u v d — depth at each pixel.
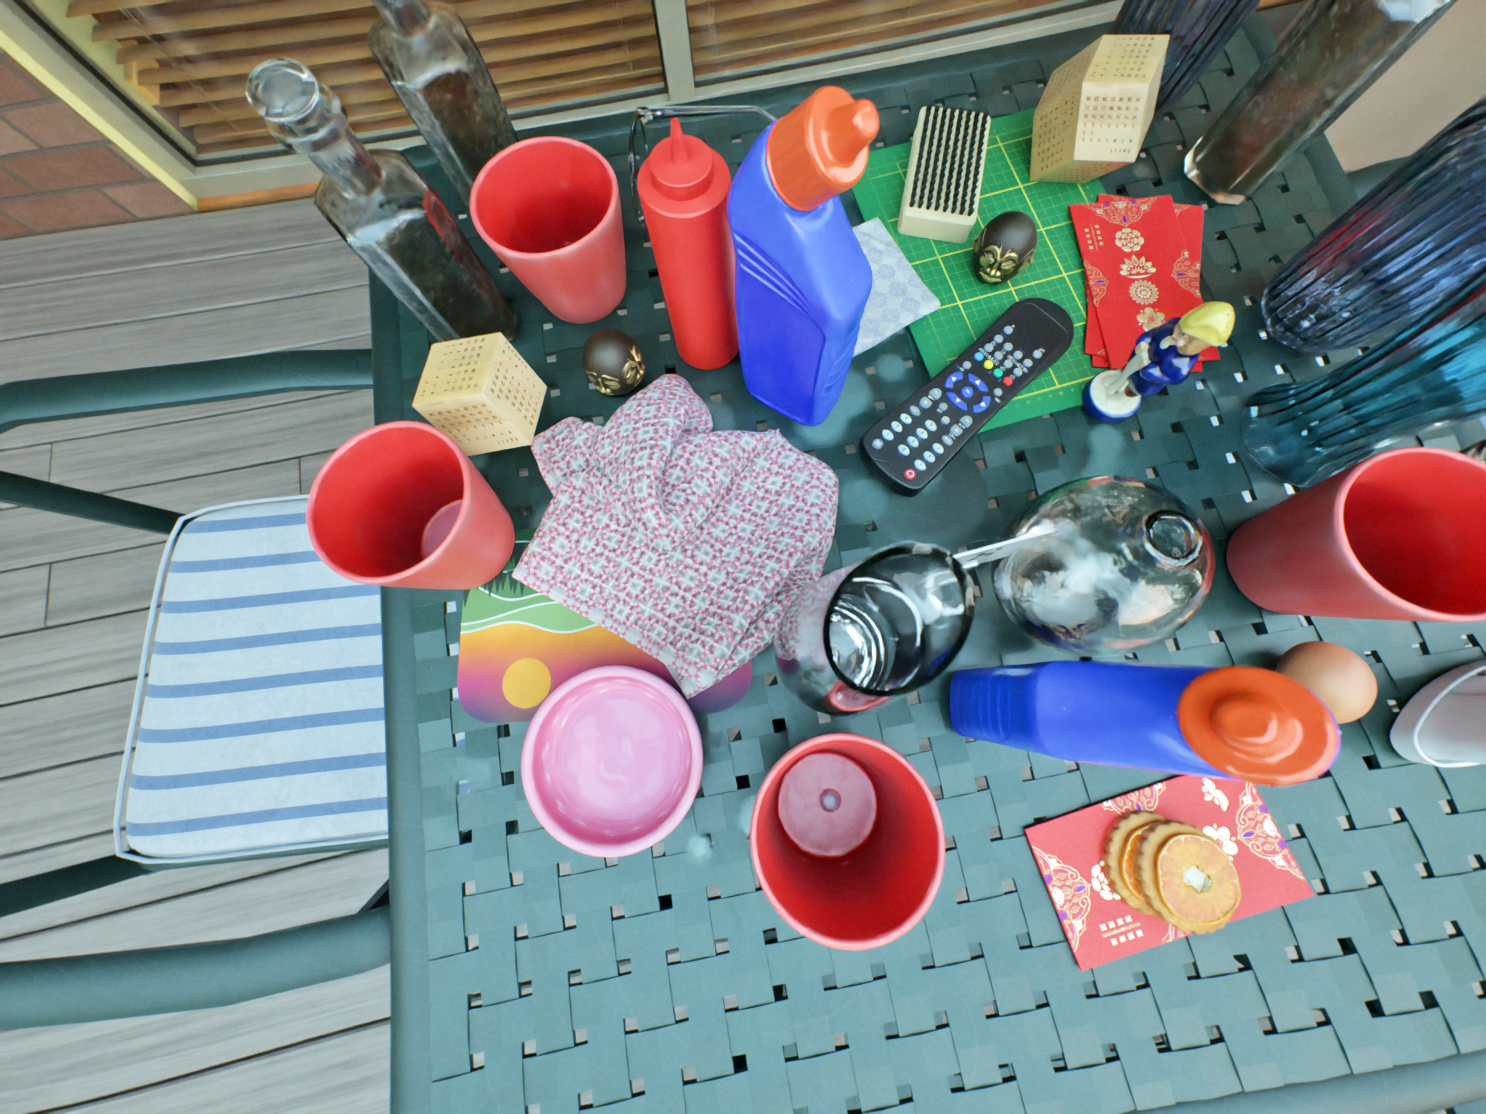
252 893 1.044
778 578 0.382
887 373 0.459
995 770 0.389
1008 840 0.379
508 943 0.370
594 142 0.524
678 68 1.328
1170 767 0.220
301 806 0.631
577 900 0.375
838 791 0.378
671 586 0.399
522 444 0.405
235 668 0.665
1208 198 0.496
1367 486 0.369
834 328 0.319
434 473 0.400
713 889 1.030
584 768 0.384
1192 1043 0.352
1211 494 0.433
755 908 0.372
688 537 0.398
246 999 0.429
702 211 0.310
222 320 1.329
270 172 1.376
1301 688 0.174
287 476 1.235
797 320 0.330
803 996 0.360
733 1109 0.347
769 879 0.291
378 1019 1.010
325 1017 0.997
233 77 1.494
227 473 1.239
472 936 1.020
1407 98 1.217
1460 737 0.357
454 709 0.406
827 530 0.402
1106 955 0.360
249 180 1.386
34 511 1.225
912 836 0.320
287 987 0.431
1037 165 0.483
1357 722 0.394
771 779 0.299
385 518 0.392
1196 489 0.434
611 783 0.381
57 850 1.069
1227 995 0.357
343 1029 1.007
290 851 0.663
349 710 0.653
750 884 0.376
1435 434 0.440
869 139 0.227
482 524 0.359
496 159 0.400
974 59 0.535
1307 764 0.170
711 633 0.376
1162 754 0.220
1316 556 0.339
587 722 0.389
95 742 1.112
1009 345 0.435
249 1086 0.977
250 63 1.303
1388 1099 0.344
